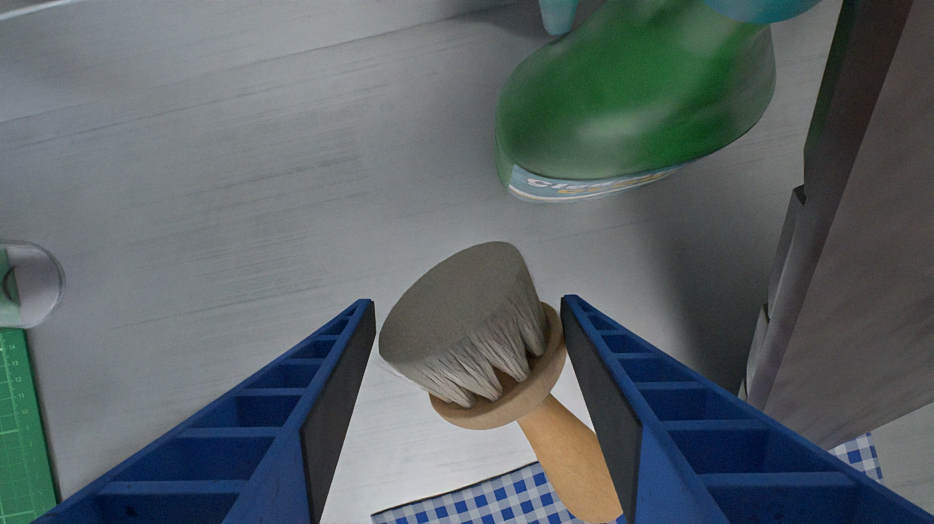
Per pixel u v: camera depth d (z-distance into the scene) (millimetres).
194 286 334
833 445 293
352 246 328
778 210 311
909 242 149
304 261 330
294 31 300
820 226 133
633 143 190
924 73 101
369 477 328
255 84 331
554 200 288
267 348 332
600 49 159
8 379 340
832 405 238
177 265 335
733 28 120
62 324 340
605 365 121
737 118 191
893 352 213
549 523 320
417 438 326
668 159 208
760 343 190
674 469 82
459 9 313
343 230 328
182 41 286
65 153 339
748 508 79
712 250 314
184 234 335
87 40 267
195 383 335
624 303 317
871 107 104
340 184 328
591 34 162
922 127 113
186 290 335
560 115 183
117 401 338
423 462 326
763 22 110
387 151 326
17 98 313
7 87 298
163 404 336
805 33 309
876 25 96
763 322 185
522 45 320
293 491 94
